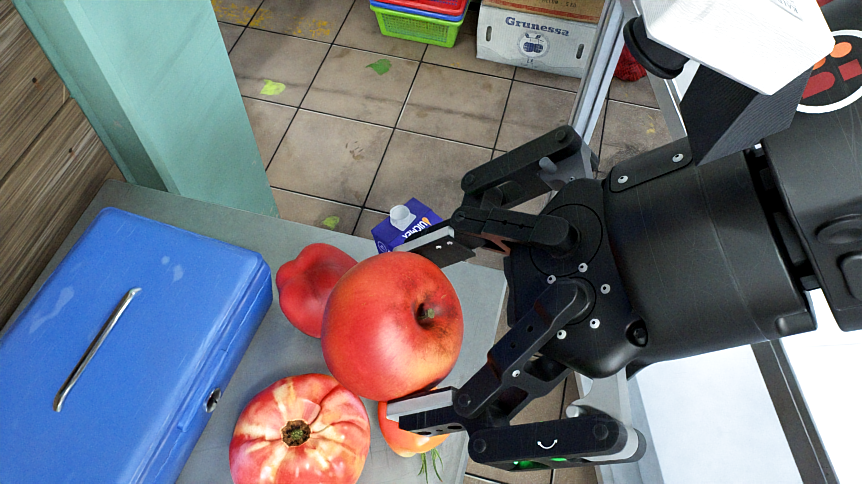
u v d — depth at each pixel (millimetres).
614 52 1051
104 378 473
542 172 272
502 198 297
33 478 433
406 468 523
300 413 483
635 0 887
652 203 194
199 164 808
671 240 188
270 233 647
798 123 147
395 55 1978
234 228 649
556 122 1841
